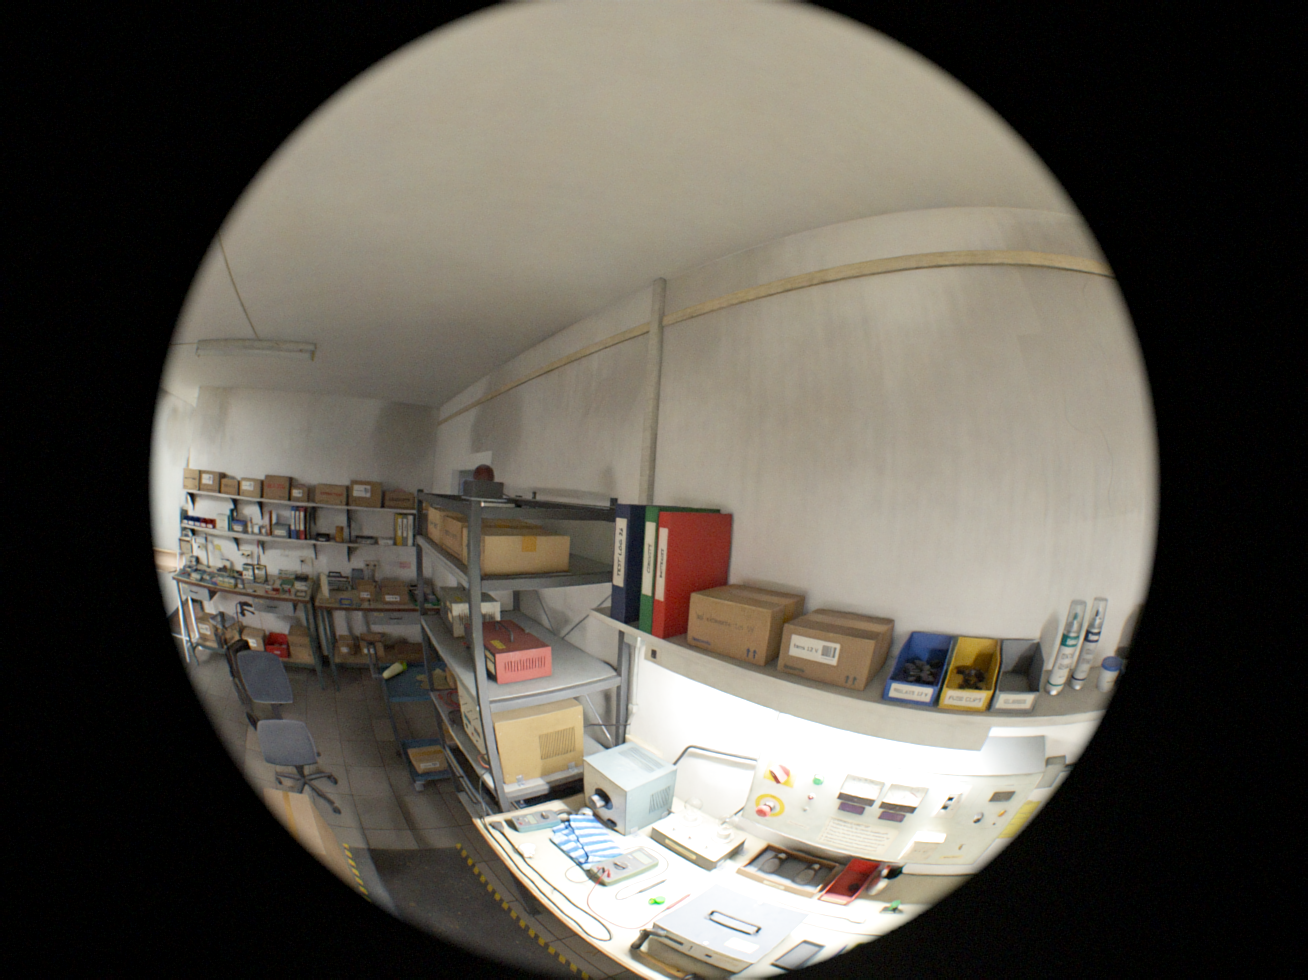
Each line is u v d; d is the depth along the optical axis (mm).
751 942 265
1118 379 252
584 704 1518
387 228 798
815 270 893
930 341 678
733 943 272
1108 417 302
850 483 830
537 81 384
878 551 767
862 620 698
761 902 417
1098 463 339
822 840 542
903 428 738
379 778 1427
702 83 413
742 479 1050
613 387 1485
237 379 1687
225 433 1818
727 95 441
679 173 735
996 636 518
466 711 1260
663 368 1295
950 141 324
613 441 1460
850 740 634
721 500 1096
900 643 695
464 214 843
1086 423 365
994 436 571
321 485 2619
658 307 1289
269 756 633
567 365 1754
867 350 800
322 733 1536
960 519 628
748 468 1038
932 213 606
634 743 1124
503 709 984
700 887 593
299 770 856
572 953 480
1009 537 532
